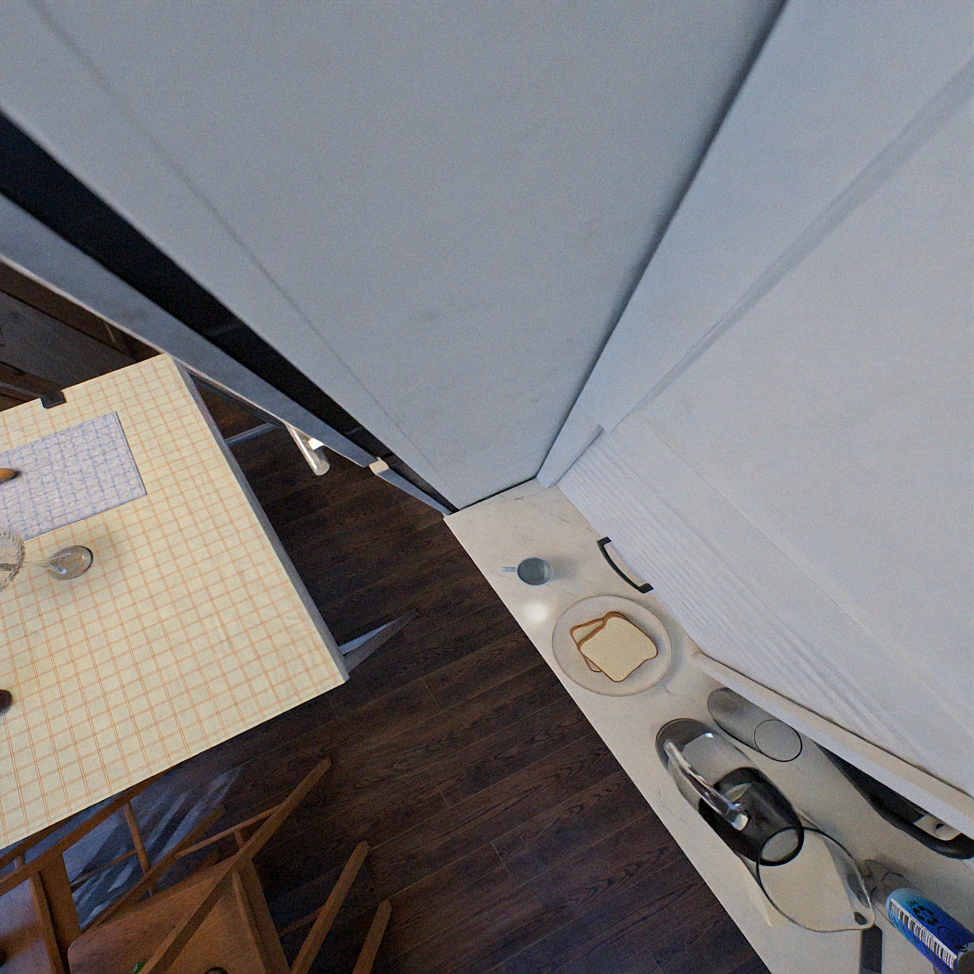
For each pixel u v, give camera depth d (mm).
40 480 925
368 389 183
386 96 79
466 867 1191
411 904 1164
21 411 1010
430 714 1350
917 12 77
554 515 694
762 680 452
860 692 290
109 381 1035
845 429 154
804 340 145
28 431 985
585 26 82
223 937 830
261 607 794
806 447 175
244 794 1286
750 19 96
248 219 90
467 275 139
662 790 538
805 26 90
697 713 571
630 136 113
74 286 115
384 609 1489
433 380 203
